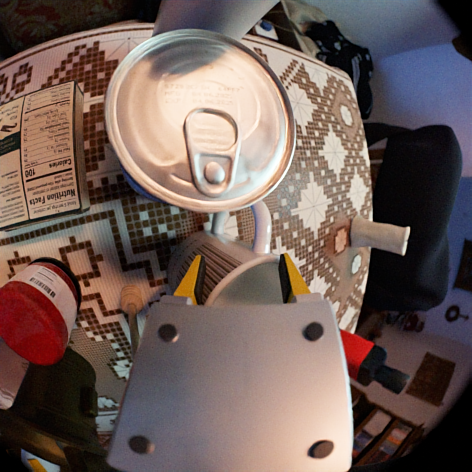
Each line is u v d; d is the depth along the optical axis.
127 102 0.064
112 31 0.139
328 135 0.262
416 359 0.925
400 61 0.507
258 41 0.200
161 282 0.188
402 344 1.306
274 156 0.090
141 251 0.179
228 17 0.065
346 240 0.300
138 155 0.069
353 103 0.289
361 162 0.308
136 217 0.175
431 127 0.255
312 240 0.260
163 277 0.188
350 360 0.232
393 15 0.229
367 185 0.323
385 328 1.763
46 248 0.143
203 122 0.077
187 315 0.059
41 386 0.078
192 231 0.195
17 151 0.097
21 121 0.094
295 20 0.401
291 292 0.088
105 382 0.167
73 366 0.130
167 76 0.069
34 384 0.075
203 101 0.076
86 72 0.139
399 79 0.583
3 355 0.107
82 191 0.133
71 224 0.153
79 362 0.143
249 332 0.052
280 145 0.091
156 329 0.055
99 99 0.149
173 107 0.072
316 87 0.249
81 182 0.132
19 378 0.113
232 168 0.081
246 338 0.050
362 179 0.307
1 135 0.086
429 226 0.294
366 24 0.391
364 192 0.313
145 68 0.065
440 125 0.220
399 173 0.362
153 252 0.182
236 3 0.054
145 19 0.359
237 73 0.080
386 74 0.653
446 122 0.388
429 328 1.144
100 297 0.166
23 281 0.087
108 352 0.170
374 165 0.451
